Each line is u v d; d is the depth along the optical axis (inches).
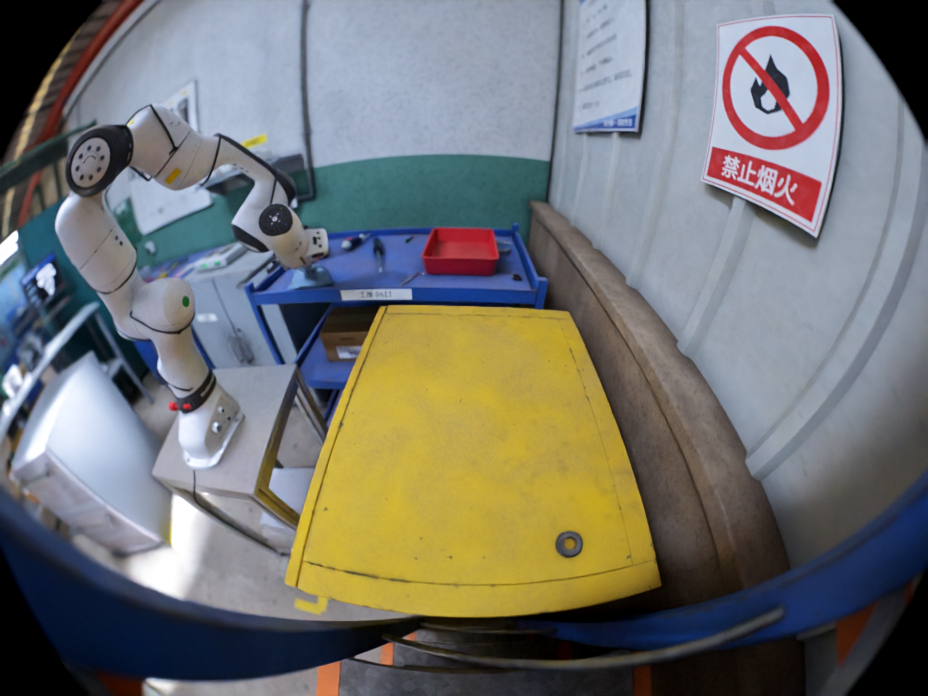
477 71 32.05
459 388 18.64
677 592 9.09
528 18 24.44
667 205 15.89
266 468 19.84
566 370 20.14
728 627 3.51
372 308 43.21
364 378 19.03
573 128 29.54
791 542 5.09
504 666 6.98
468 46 28.86
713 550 7.89
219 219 45.61
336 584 9.33
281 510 20.53
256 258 39.62
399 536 11.47
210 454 17.94
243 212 16.77
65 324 22.71
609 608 14.81
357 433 15.68
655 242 18.14
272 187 17.58
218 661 2.05
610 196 24.19
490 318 24.82
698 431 10.74
